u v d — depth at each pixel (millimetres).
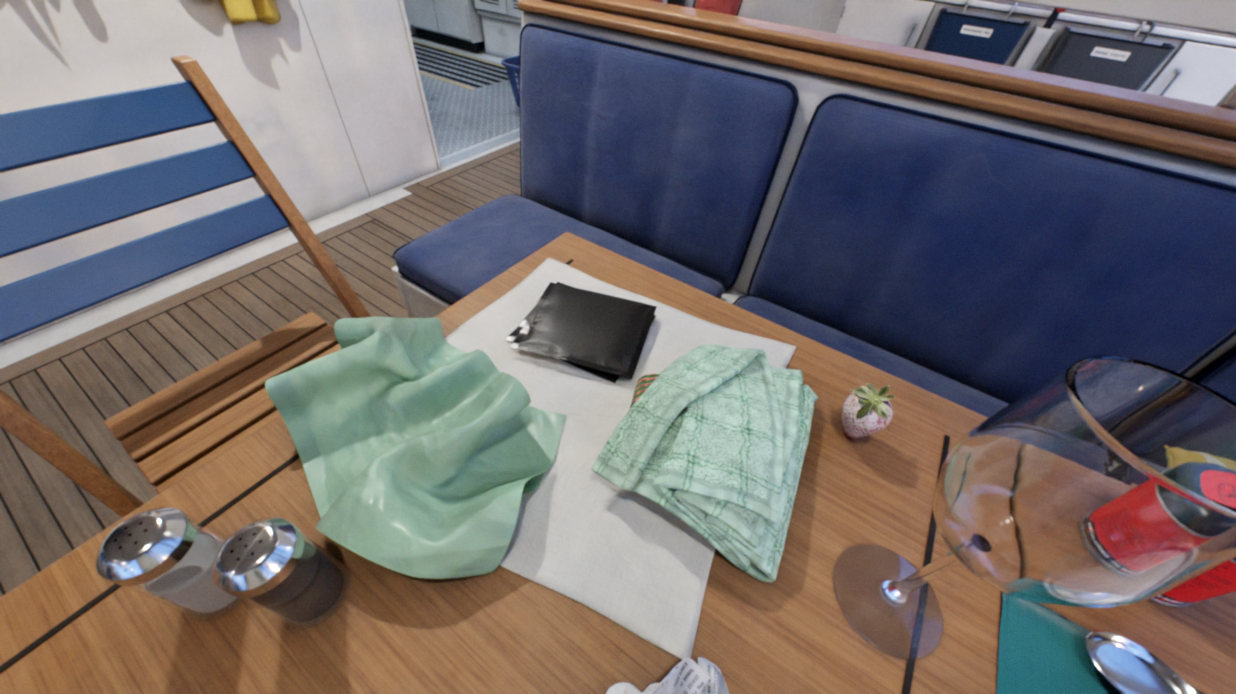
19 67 1129
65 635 245
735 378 367
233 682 236
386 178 2098
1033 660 265
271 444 337
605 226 1145
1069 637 275
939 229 743
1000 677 258
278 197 708
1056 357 738
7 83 1124
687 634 265
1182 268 610
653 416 317
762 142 844
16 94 1143
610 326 431
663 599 277
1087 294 677
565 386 394
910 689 252
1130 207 615
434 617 264
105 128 568
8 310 521
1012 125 669
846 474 349
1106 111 638
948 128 692
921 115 707
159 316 1440
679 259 1070
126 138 583
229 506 301
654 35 881
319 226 1871
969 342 802
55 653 240
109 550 208
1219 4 597
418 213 1989
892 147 732
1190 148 574
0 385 1216
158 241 613
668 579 286
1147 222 608
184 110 623
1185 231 593
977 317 774
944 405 406
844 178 793
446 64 3704
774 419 327
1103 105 635
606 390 394
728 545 279
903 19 2163
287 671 241
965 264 746
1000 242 705
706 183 937
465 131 2697
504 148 2551
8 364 1269
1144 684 257
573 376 403
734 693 247
